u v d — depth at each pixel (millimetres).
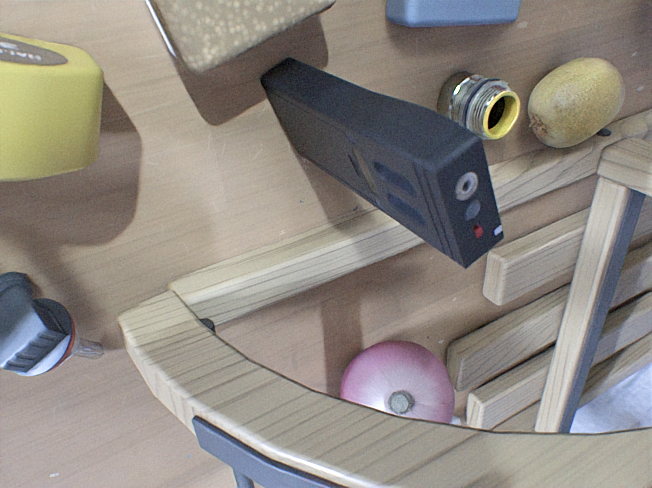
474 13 249
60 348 212
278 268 263
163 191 237
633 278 478
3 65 136
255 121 243
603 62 300
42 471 277
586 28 324
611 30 336
